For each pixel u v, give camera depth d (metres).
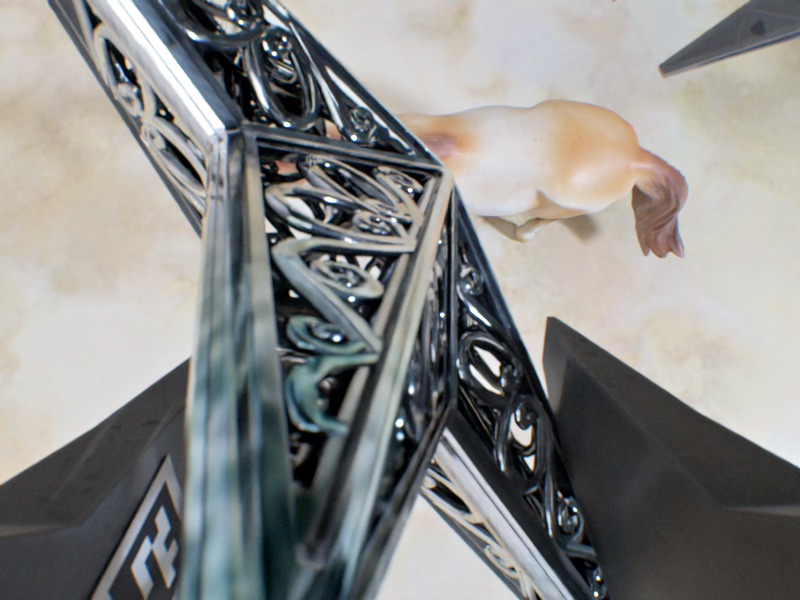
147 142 0.104
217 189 0.071
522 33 0.427
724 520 0.071
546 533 0.105
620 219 0.417
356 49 0.422
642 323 0.412
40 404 0.396
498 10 0.428
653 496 0.086
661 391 0.097
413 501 0.055
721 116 0.426
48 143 0.411
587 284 0.413
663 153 0.422
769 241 0.419
